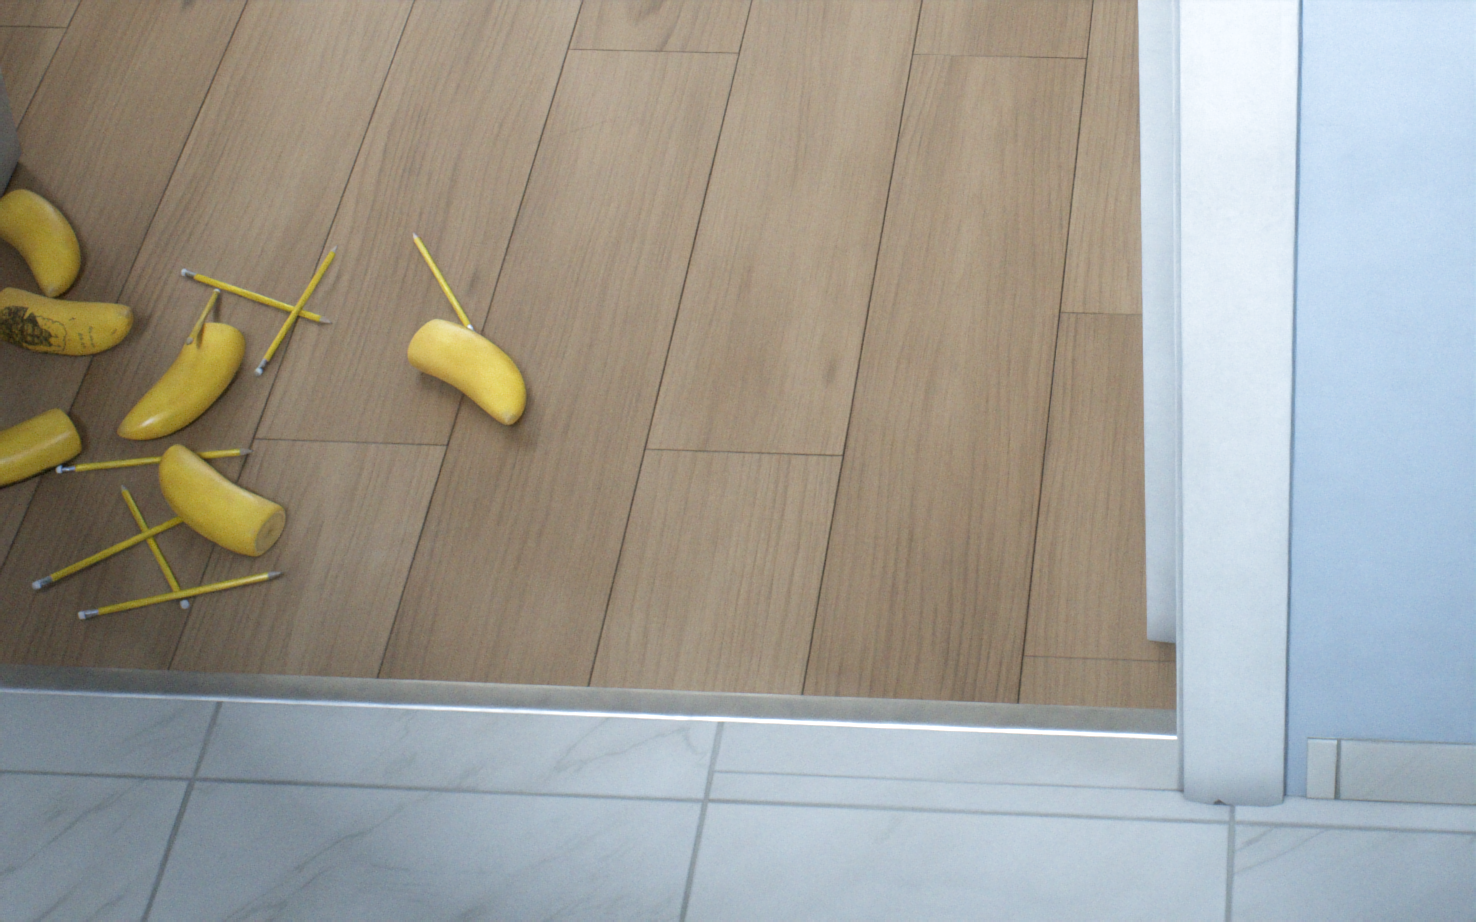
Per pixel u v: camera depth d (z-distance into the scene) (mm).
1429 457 2794
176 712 3165
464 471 3404
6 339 3550
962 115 3826
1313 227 2664
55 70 3949
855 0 4004
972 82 3873
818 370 3503
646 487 3377
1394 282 2690
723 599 3255
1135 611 3224
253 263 3667
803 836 3025
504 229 3697
